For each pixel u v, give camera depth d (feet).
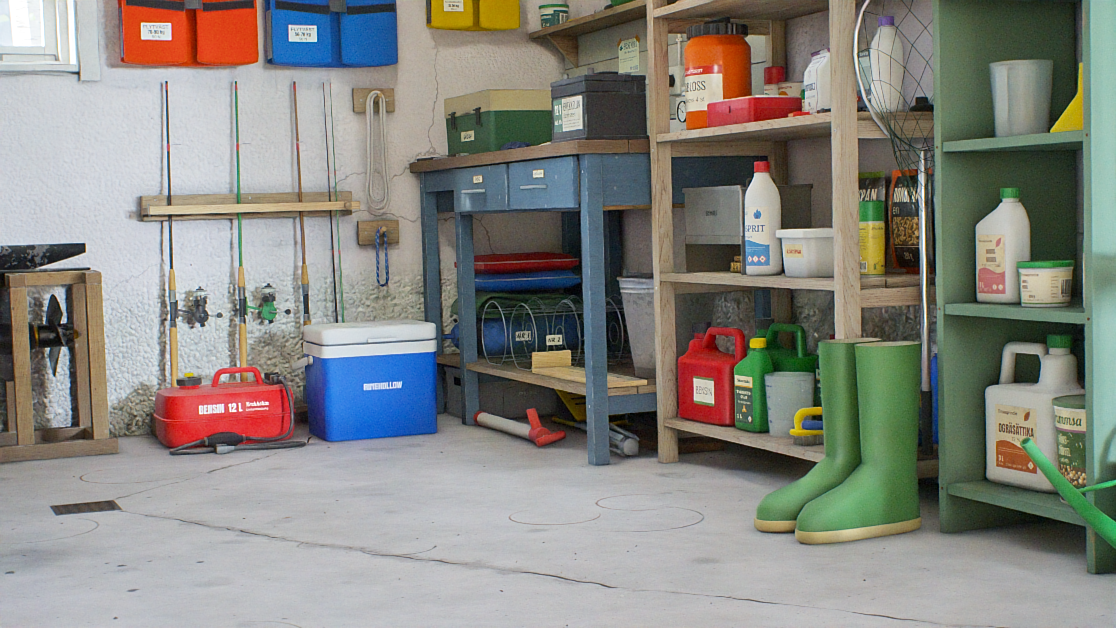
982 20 10.563
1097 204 9.236
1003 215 10.277
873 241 11.754
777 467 13.596
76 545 11.151
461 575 9.847
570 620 8.677
